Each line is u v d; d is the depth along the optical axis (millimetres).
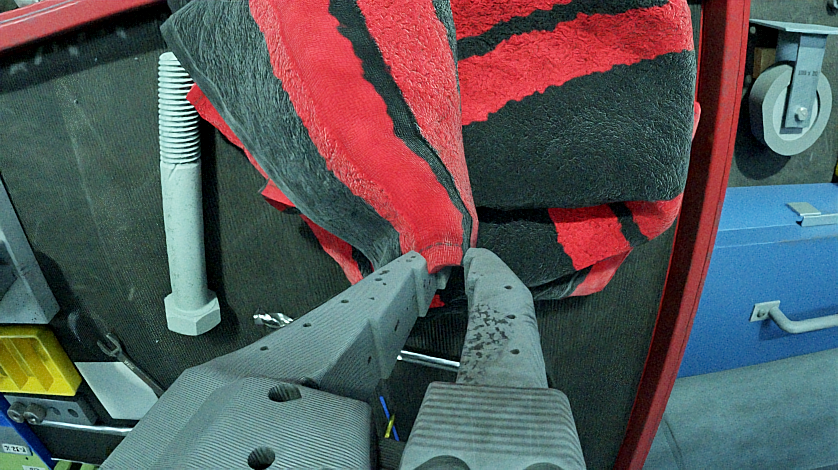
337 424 52
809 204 434
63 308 268
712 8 172
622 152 157
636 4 134
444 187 117
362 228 144
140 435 60
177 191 202
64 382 301
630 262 245
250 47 136
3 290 222
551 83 165
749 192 478
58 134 208
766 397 507
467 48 162
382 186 113
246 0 132
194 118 194
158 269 250
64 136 209
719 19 169
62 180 222
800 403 485
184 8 152
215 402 60
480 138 173
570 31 152
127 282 255
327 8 118
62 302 265
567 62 161
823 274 405
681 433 491
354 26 119
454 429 51
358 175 116
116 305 265
